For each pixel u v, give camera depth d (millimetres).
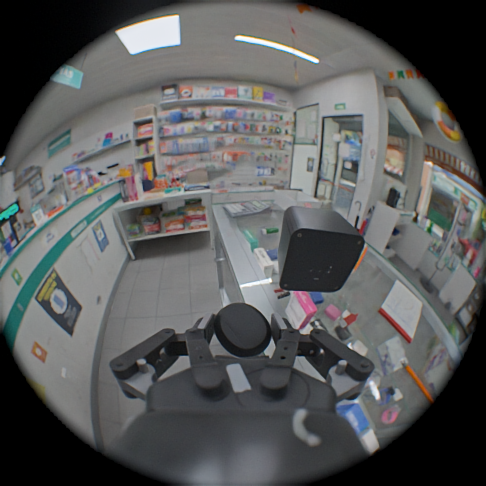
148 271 1673
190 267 1769
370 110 902
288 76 1468
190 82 1646
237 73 1536
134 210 2133
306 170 2644
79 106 881
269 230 415
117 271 1445
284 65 1136
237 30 433
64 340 404
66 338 432
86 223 940
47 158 1198
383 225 1465
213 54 923
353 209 1771
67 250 672
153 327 1082
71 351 420
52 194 1733
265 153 2770
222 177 2911
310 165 2492
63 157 1482
